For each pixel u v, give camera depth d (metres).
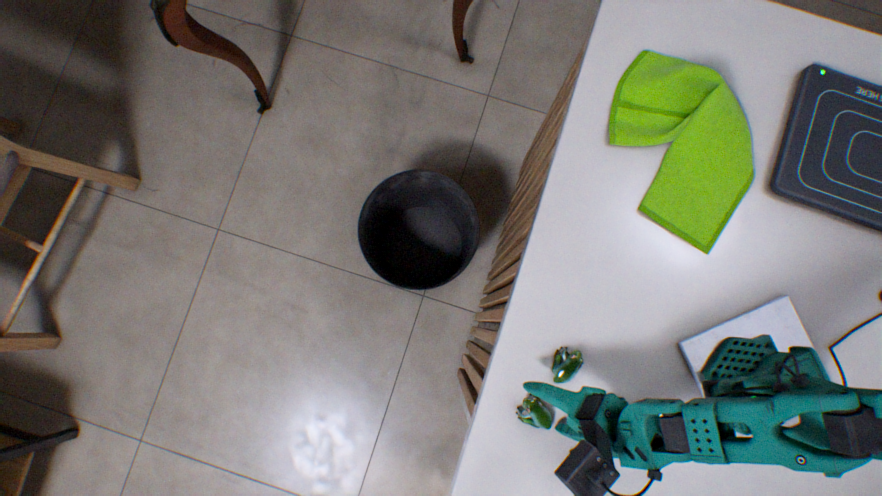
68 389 1.564
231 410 1.557
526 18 1.698
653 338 0.691
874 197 0.695
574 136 0.723
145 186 1.635
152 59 1.683
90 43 1.689
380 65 1.680
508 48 1.686
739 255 0.704
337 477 1.534
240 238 1.616
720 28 0.741
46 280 1.601
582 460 0.519
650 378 0.685
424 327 1.584
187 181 1.636
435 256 1.603
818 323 0.693
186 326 1.585
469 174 1.638
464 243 1.549
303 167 1.641
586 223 0.709
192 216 1.624
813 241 0.706
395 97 1.667
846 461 0.432
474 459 0.674
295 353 1.576
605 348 0.690
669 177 0.708
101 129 1.656
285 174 1.639
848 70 0.734
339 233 1.617
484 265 1.606
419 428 1.550
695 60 0.735
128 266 1.606
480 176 1.638
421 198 1.540
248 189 1.633
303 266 1.606
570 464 0.526
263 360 1.573
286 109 1.663
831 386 0.482
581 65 0.741
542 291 0.698
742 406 0.485
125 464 1.539
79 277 1.602
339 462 1.539
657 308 0.696
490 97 1.667
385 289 1.598
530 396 0.683
